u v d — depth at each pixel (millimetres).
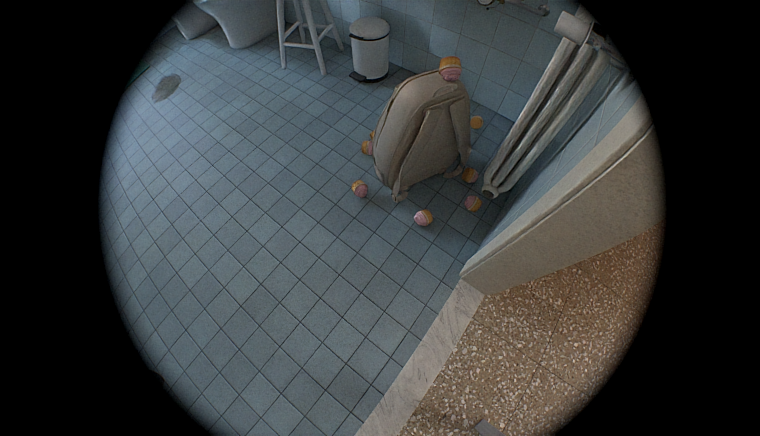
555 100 488
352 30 1111
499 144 1137
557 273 865
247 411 667
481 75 1134
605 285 839
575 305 811
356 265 882
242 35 1448
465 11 954
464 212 977
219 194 1012
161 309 794
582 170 327
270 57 1456
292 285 849
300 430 651
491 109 1238
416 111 663
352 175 1055
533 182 689
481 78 1146
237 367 725
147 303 800
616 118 323
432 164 955
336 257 894
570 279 854
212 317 792
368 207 986
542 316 799
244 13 1343
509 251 543
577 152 439
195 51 1544
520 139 692
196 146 1134
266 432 642
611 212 306
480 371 728
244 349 751
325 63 1413
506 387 704
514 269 585
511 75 1042
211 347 748
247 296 829
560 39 807
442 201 999
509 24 887
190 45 1594
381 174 892
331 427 658
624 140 239
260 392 695
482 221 960
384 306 820
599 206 313
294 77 1356
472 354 752
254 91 1308
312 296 833
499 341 767
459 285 851
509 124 1197
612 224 317
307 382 714
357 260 890
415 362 744
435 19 1060
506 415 666
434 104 671
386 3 1138
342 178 1048
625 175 258
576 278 855
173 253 892
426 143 754
